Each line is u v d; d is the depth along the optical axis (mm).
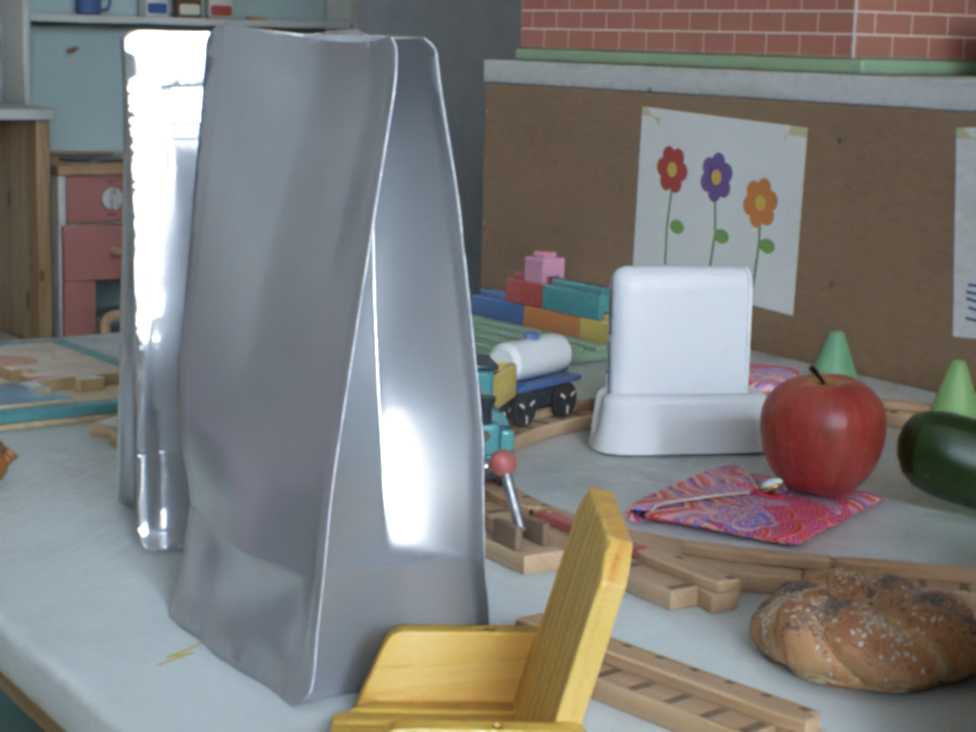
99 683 693
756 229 1496
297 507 682
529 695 631
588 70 1673
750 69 1529
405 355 695
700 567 815
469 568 707
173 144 861
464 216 4144
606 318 1444
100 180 3335
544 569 851
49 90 3553
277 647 695
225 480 733
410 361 694
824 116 1421
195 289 753
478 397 688
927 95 1330
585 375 1353
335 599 678
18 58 3421
